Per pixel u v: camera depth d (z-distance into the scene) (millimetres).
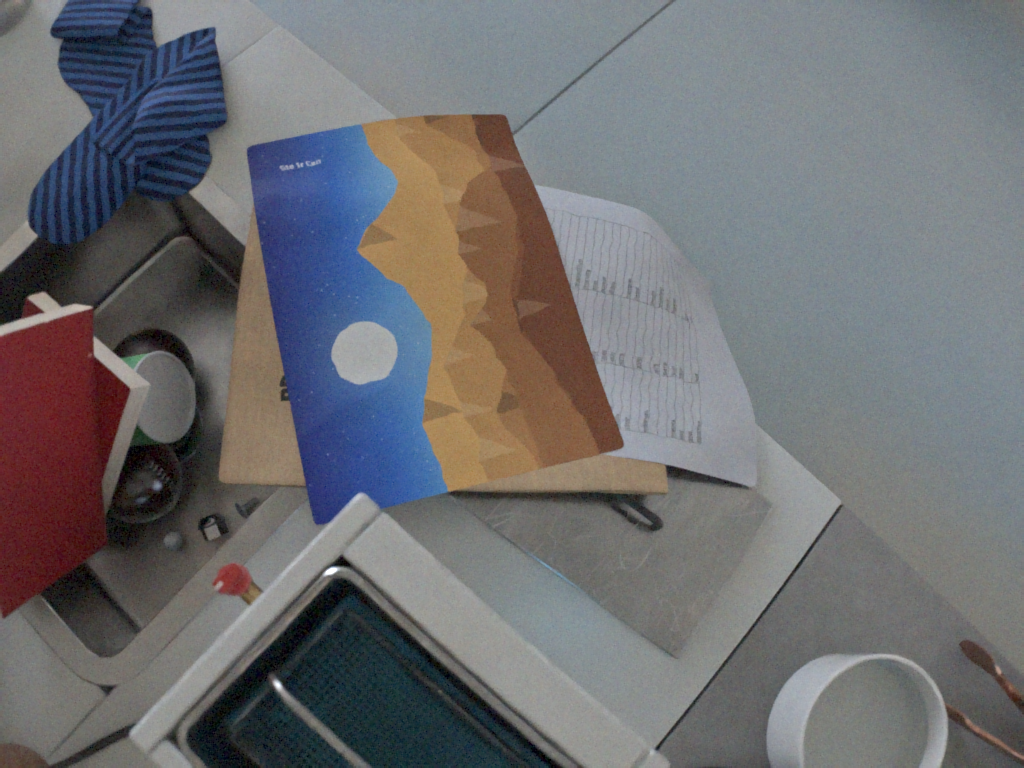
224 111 573
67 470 477
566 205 594
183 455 641
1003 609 1486
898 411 1580
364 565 362
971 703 523
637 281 580
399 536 367
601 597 512
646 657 509
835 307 1628
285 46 607
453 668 352
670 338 572
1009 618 1482
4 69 574
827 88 1800
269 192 563
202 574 487
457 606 362
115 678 461
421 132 597
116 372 487
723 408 560
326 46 1660
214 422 654
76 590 543
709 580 524
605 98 1704
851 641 527
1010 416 1614
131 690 462
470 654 356
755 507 542
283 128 585
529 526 520
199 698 336
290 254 550
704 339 594
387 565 363
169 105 556
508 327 554
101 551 611
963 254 1717
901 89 1838
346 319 541
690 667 510
